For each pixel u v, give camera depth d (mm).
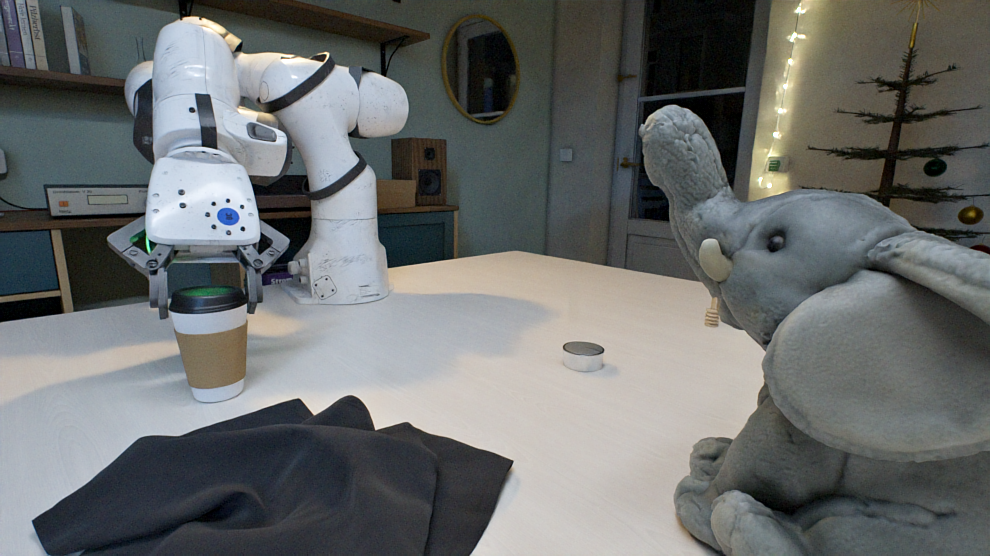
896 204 1946
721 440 359
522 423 454
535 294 934
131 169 1742
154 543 299
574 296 925
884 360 225
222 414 458
